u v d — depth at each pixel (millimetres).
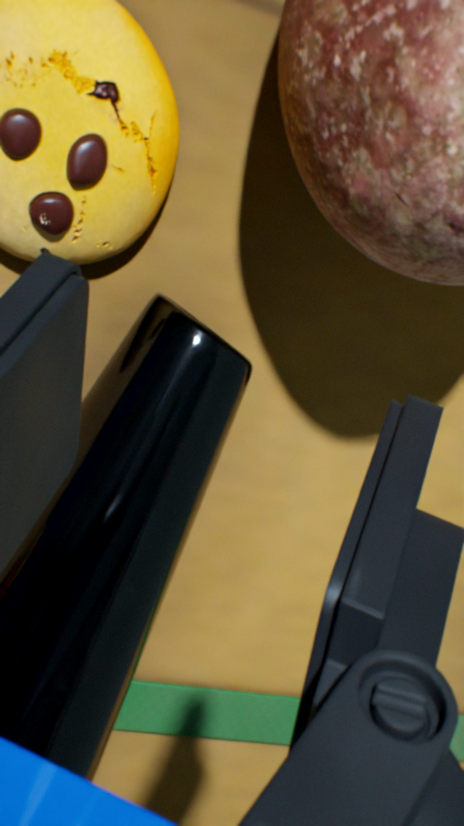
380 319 343
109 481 290
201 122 307
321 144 248
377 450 141
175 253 317
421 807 112
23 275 154
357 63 232
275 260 327
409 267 259
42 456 161
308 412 347
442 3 221
